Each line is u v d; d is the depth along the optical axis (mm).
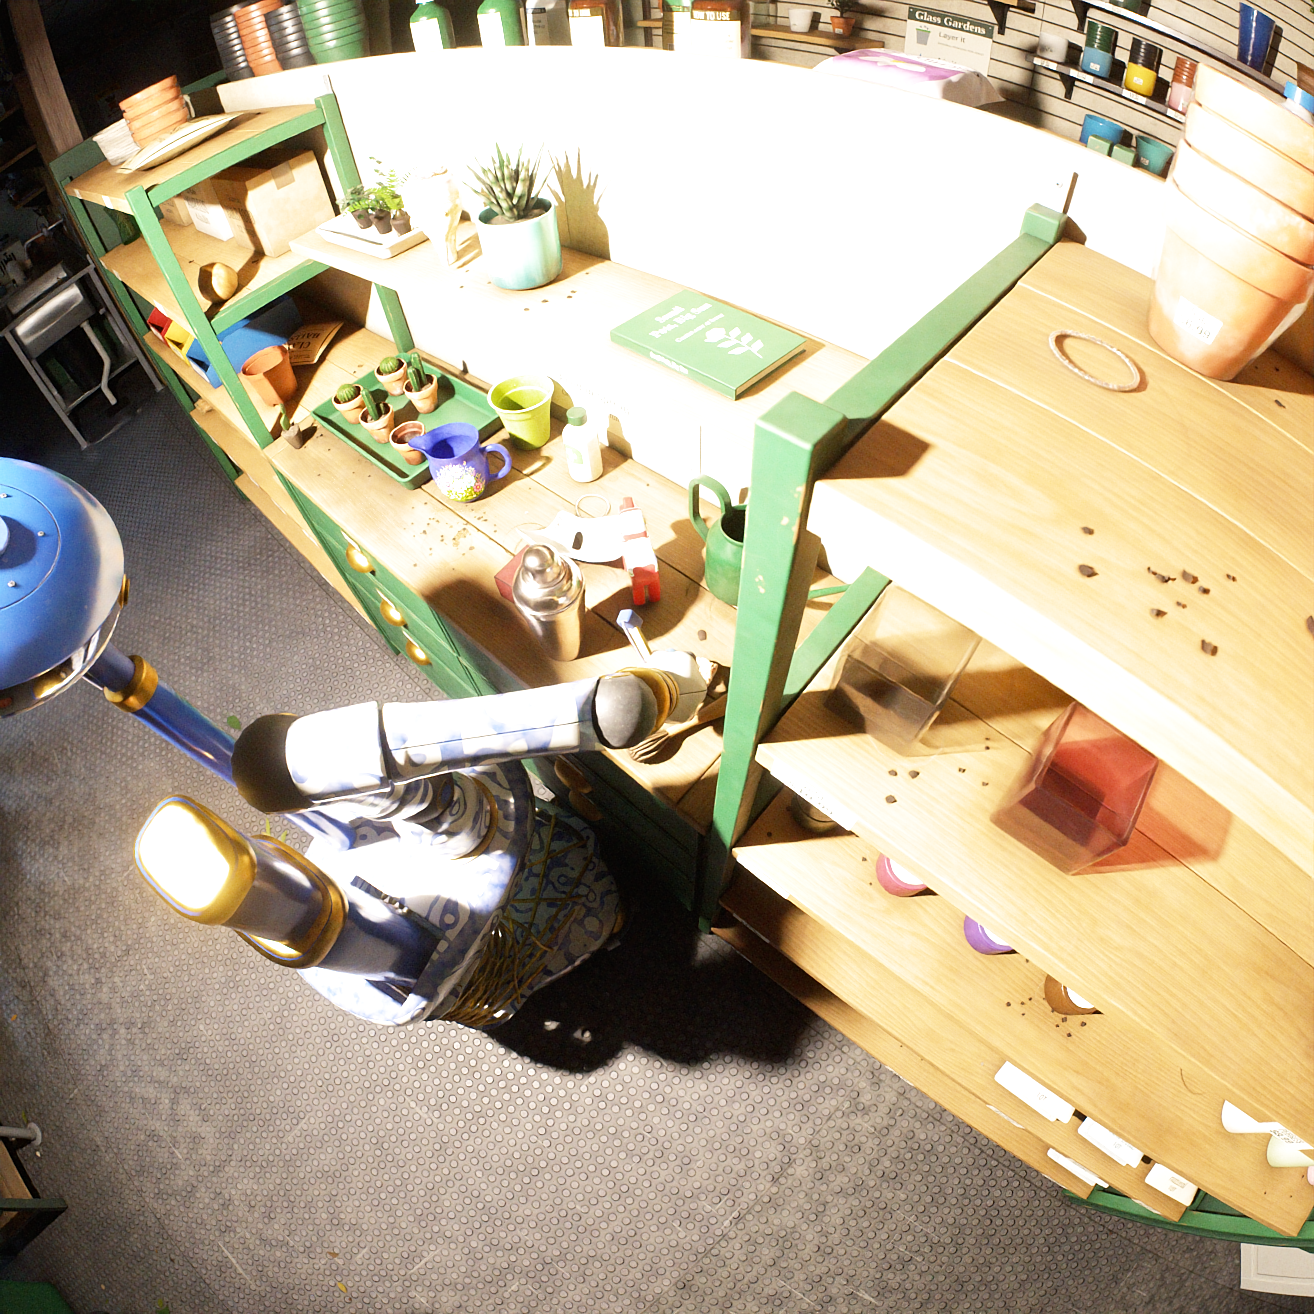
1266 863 423
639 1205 1198
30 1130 1155
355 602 1992
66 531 450
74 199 1299
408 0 3124
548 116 711
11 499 423
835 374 669
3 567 387
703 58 530
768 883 805
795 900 779
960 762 509
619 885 1473
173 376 1943
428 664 1655
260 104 1091
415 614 1282
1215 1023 363
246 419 1216
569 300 784
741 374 649
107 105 4237
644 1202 1202
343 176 1051
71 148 1204
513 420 1116
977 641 568
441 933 1072
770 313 738
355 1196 1204
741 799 647
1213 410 312
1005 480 282
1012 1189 1117
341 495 1175
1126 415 307
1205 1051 353
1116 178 372
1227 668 221
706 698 903
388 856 1010
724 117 573
